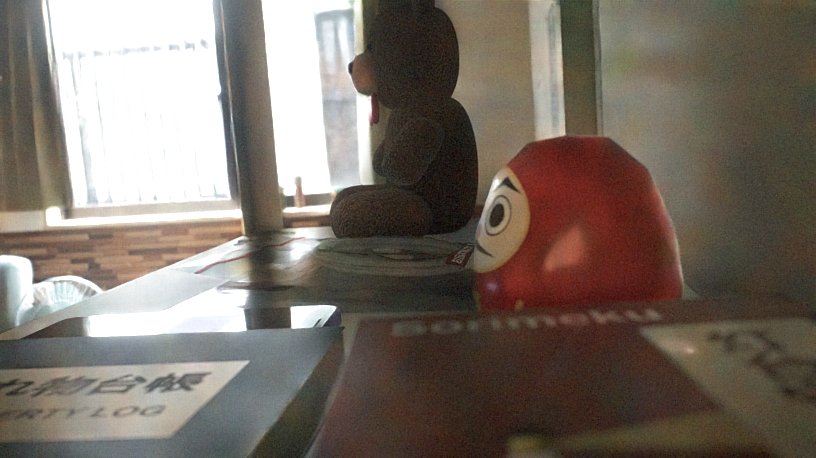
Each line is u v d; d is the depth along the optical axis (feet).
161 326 1.128
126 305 1.471
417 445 0.337
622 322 0.523
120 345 0.894
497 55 8.069
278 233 2.372
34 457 0.568
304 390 0.716
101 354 0.859
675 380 0.399
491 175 8.256
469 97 8.170
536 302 0.773
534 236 0.775
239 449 0.553
